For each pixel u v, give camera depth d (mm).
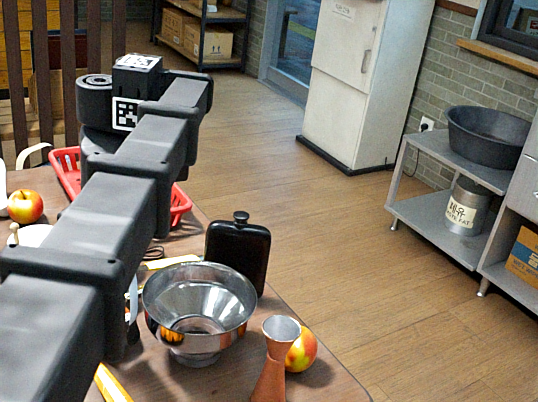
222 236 776
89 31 1826
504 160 2045
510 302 2120
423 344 1853
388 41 2598
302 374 718
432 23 2737
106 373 643
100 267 227
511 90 2432
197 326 760
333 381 714
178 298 749
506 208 1952
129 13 5425
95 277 226
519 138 2260
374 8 2553
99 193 296
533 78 2328
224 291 759
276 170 2879
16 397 173
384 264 2246
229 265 800
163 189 322
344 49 2784
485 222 2418
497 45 2495
